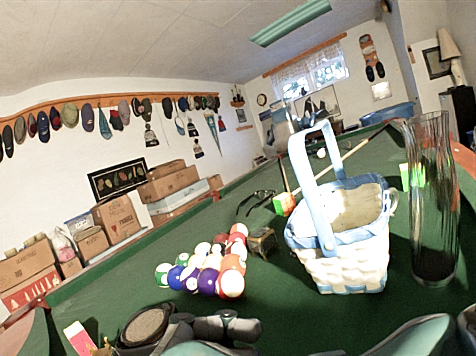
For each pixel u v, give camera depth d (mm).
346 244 236
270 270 426
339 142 1839
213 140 3623
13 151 1155
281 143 2817
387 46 3224
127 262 787
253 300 355
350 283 264
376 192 351
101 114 2035
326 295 303
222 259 431
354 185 378
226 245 522
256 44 3011
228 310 130
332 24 3087
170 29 1921
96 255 1521
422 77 2416
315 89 4340
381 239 226
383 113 2072
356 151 1210
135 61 2185
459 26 1411
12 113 1124
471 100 1727
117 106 2267
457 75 1873
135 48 1955
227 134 3992
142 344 263
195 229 912
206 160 3390
